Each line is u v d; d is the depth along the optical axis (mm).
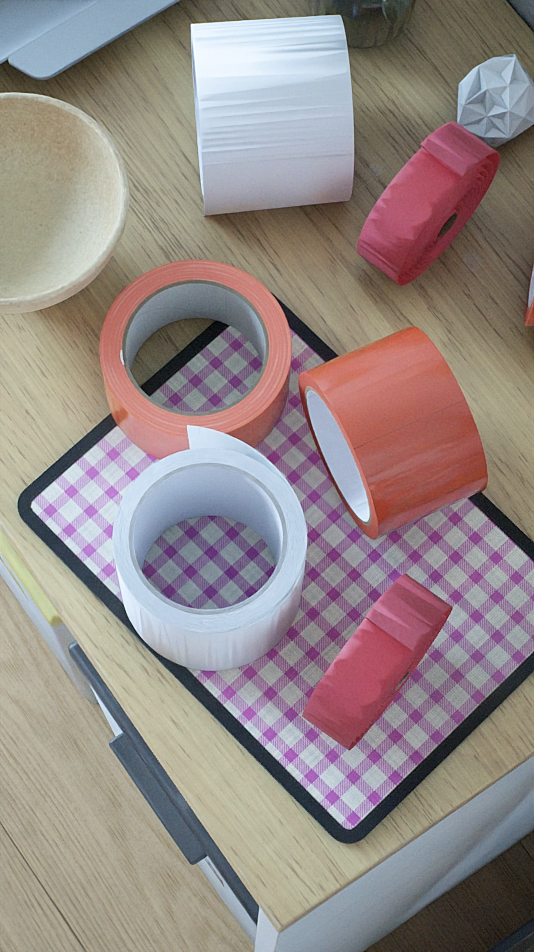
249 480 1056
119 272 1187
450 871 1674
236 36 1131
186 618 1029
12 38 1231
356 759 1094
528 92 1188
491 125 1188
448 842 1316
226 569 1126
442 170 1115
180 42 1237
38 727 2058
